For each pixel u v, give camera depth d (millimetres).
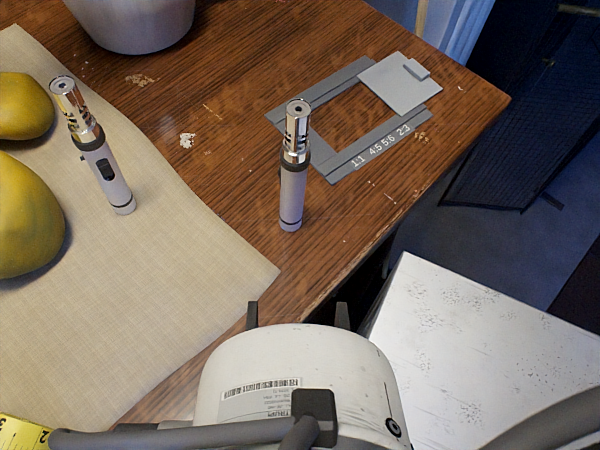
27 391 317
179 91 437
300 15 488
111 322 341
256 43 468
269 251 372
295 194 331
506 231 1241
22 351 329
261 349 172
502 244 1224
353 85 450
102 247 365
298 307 354
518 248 1221
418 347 391
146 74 444
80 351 331
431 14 710
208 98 435
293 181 316
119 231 372
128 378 325
